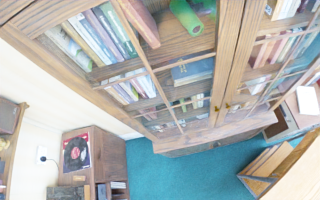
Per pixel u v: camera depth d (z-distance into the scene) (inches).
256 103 29.21
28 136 39.41
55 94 33.26
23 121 38.94
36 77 26.97
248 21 10.88
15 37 8.36
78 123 50.29
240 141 62.23
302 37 13.23
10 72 23.96
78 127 53.52
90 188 40.48
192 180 60.15
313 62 18.52
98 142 50.55
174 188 60.37
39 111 38.65
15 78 25.65
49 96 33.46
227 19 10.55
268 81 21.21
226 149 62.35
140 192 62.74
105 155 52.27
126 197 58.86
